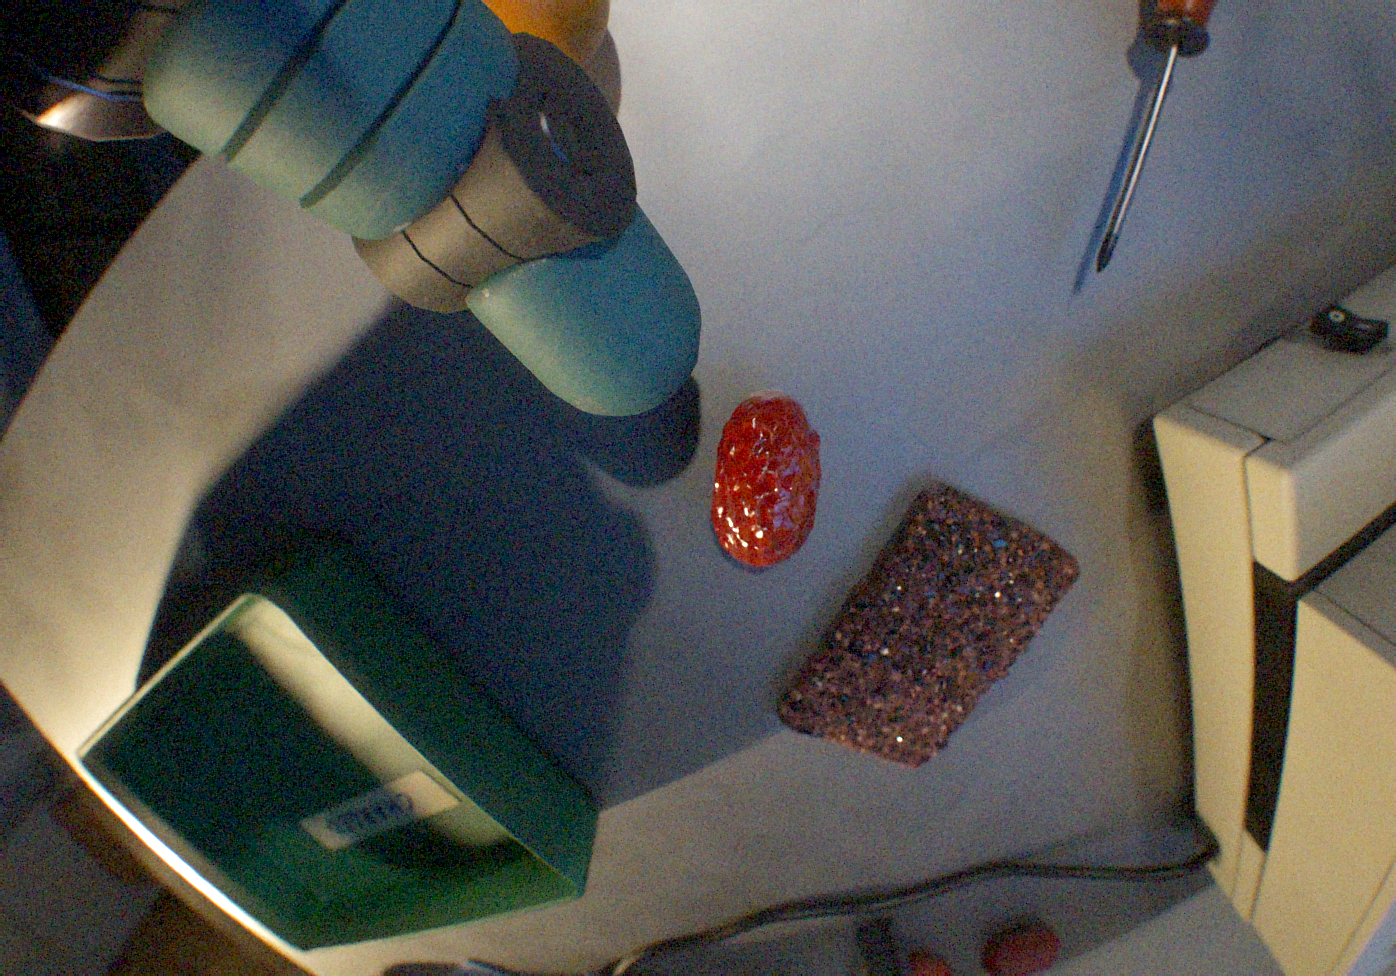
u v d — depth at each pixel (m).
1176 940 0.264
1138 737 0.210
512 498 0.167
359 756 0.200
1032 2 0.120
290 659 0.184
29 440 0.155
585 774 0.206
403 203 0.059
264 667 0.185
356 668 0.146
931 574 0.168
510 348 0.089
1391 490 0.103
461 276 0.075
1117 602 0.184
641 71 0.128
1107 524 0.173
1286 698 0.126
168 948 0.404
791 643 0.185
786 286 0.148
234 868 0.207
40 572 0.177
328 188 0.055
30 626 0.188
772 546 0.142
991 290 0.148
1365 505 0.105
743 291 0.148
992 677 0.183
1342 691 0.100
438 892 0.209
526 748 0.192
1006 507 0.170
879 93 0.130
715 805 0.213
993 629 0.175
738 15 0.123
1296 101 0.123
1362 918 0.098
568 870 0.172
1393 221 0.134
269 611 0.176
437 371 0.153
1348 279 0.142
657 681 0.190
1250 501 0.119
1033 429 0.162
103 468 0.161
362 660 0.149
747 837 0.220
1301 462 0.102
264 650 0.182
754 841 0.221
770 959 0.261
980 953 0.271
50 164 0.496
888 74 0.128
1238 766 0.165
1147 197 0.137
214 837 0.207
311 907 0.230
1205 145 0.131
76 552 0.173
